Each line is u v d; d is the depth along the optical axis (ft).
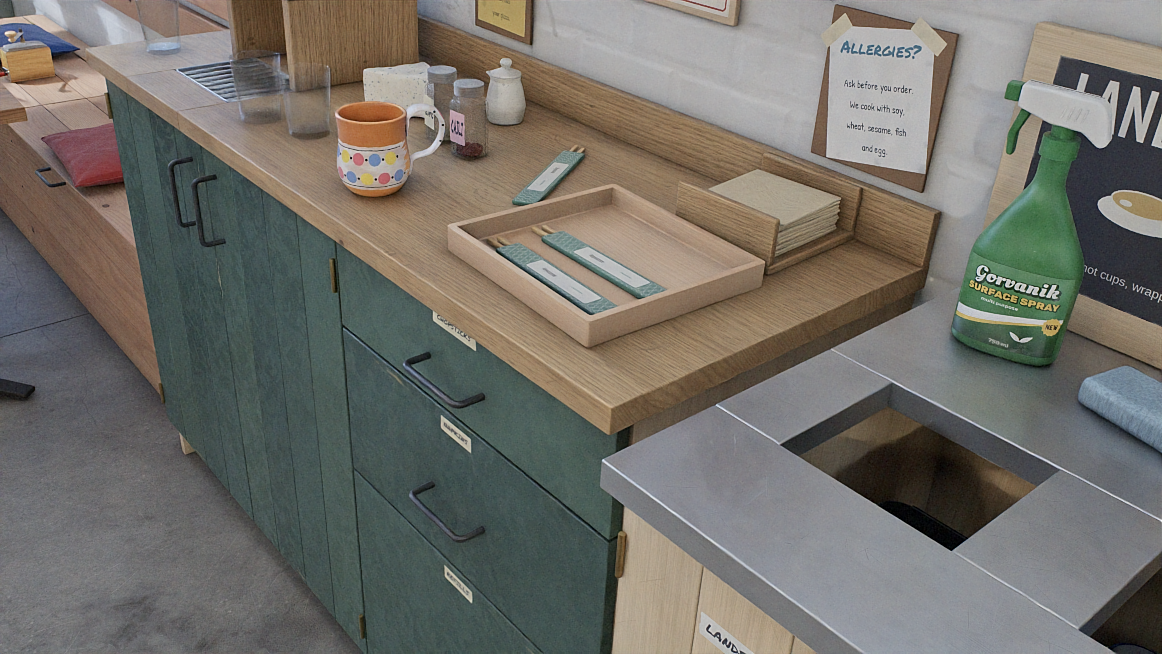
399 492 4.647
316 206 4.273
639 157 4.938
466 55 5.954
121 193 8.142
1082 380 3.326
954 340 3.518
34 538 6.821
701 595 2.787
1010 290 3.306
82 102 10.014
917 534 2.632
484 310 3.559
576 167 4.786
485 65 5.839
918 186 3.948
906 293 4.005
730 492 2.748
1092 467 2.916
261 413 5.824
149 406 8.186
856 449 3.687
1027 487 3.947
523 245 3.919
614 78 5.138
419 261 3.867
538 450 3.606
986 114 3.684
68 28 12.245
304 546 5.920
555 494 3.604
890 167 4.018
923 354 3.427
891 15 3.860
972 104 3.714
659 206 4.426
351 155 4.253
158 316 6.885
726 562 2.557
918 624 2.360
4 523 6.935
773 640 2.608
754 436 2.977
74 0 11.734
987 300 3.366
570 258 3.885
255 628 6.225
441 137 4.413
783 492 2.758
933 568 2.525
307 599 6.450
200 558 6.725
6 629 6.135
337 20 5.558
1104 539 2.647
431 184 4.530
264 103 5.399
